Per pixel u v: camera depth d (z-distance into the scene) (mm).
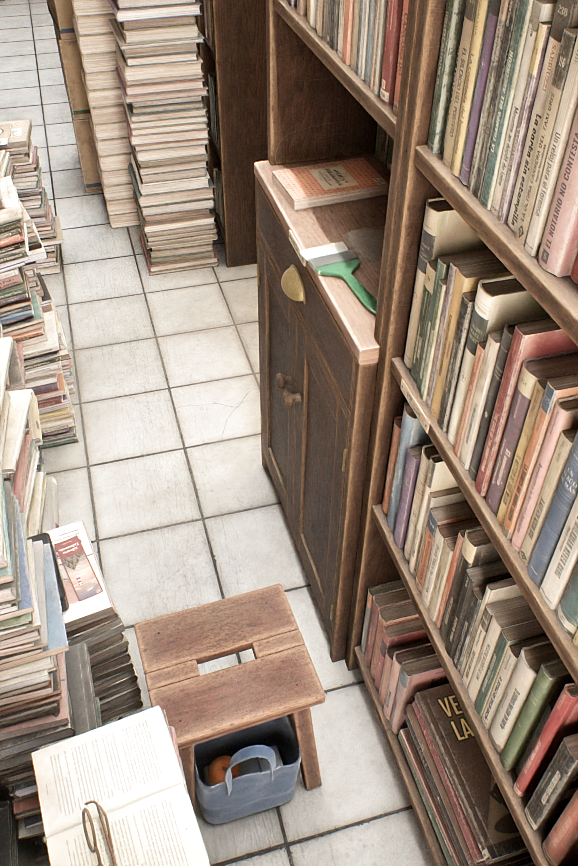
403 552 1290
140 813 1002
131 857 967
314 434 1569
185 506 2118
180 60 2483
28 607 970
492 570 1026
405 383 1097
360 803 1551
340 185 1488
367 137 1615
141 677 1748
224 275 2966
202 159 2719
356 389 1206
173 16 2378
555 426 749
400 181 964
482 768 1295
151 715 1103
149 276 2958
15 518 1039
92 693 1263
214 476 2201
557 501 769
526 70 693
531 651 921
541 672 872
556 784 885
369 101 1032
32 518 1761
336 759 1615
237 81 2537
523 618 972
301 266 1394
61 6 2932
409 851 1487
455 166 849
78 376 2521
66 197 3422
